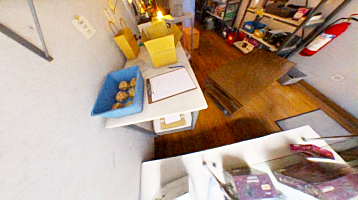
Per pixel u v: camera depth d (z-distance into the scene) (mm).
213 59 2015
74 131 318
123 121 442
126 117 454
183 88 507
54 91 284
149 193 592
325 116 1020
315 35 1083
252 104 1268
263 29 1465
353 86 893
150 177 645
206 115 1279
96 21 537
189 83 523
